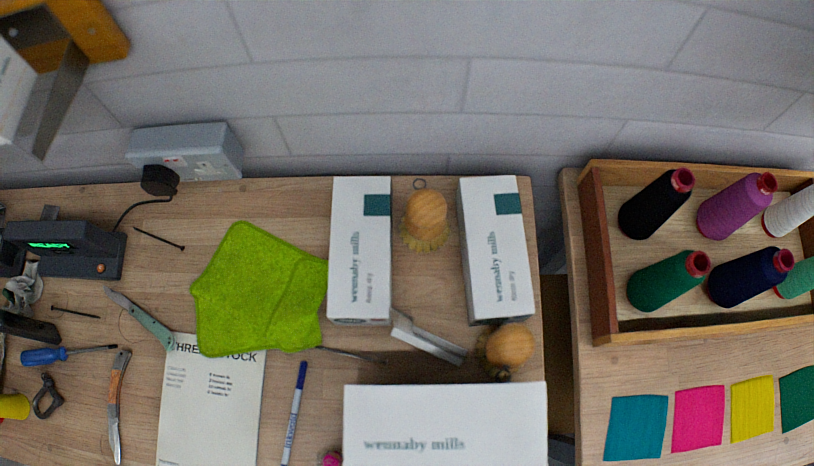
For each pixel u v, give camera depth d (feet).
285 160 2.322
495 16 1.386
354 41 1.511
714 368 2.016
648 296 1.910
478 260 1.987
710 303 2.102
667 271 1.739
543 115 1.932
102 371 2.066
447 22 1.421
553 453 2.759
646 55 1.503
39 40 1.228
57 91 1.224
